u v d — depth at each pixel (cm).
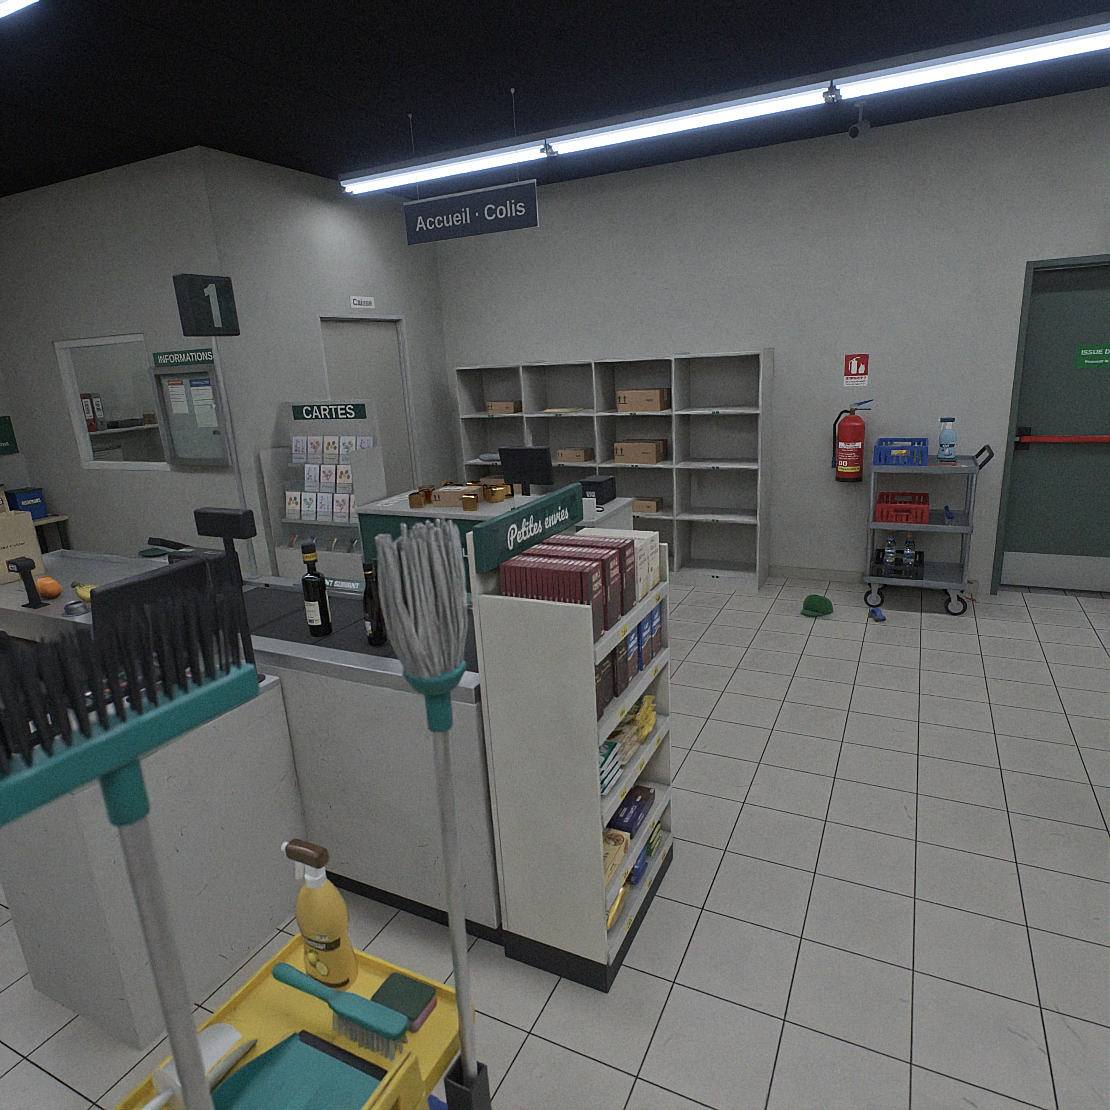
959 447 469.2
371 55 298.3
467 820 204.7
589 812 185.7
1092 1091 167.3
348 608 265.1
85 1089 181.7
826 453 506.3
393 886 227.1
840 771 296.3
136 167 426.9
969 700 346.9
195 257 425.0
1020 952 205.6
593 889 192.0
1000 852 245.2
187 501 486.6
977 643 409.3
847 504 509.1
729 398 524.5
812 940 213.9
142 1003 190.0
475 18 271.1
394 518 410.4
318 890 122.7
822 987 198.2
